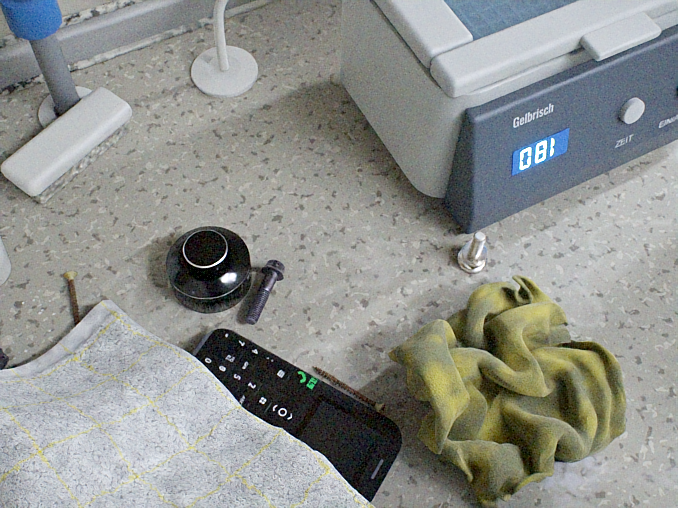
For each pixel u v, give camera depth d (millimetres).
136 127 575
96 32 586
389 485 453
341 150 569
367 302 510
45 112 574
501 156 484
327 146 570
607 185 559
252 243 529
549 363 466
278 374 470
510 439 461
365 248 529
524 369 456
